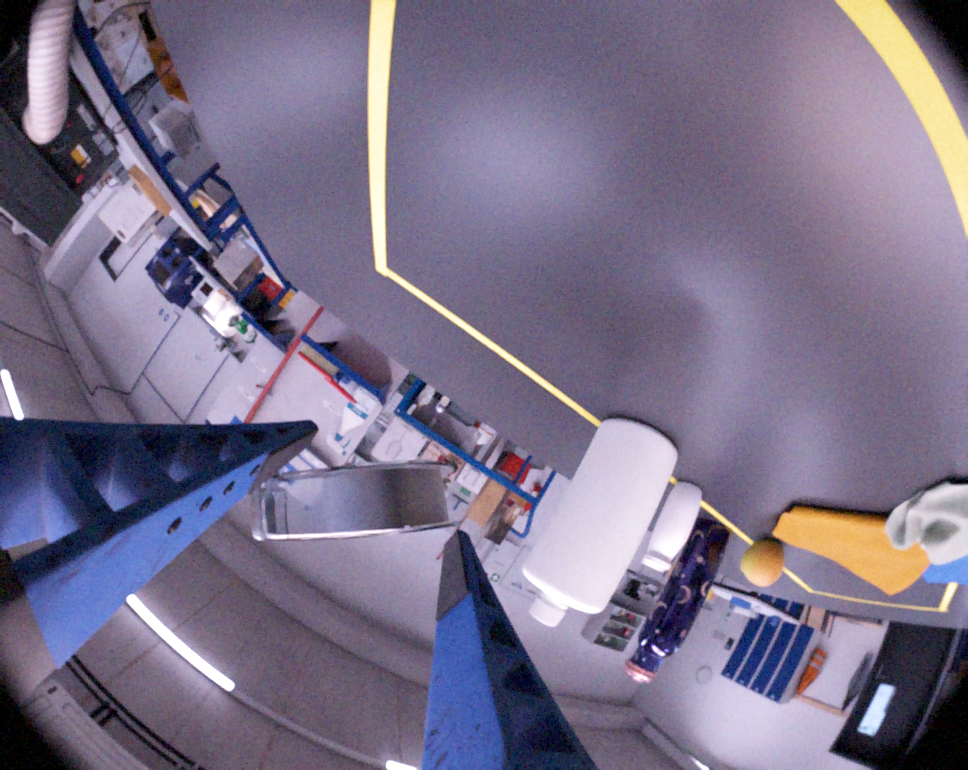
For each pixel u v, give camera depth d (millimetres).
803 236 80
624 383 250
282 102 167
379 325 522
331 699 1921
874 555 149
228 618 2045
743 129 68
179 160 1770
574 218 150
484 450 4498
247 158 267
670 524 313
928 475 75
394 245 274
